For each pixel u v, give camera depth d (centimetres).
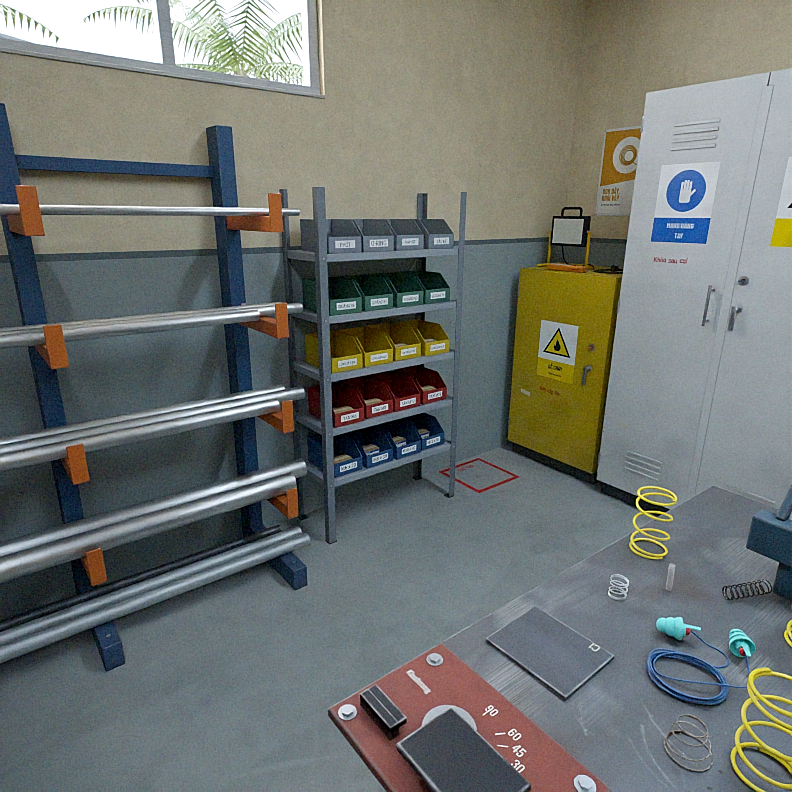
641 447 276.3
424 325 283.4
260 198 228.0
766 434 231.4
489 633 81.1
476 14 268.9
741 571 95.7
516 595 222.4
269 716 169.0
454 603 217.7
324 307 223.2
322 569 237.7
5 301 185.7
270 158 226.5
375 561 243.3
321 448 255.7
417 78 258.2
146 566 237.7
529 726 65.2
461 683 71.0
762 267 221.5
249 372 232.5
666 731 66.2
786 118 207.1
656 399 265.6
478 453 350.6
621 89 303.0
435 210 283.1
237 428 241.1
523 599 88.3
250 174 223.3
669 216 245.5
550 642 78.7
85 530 190.6
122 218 200.1
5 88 172.9
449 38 263.2
